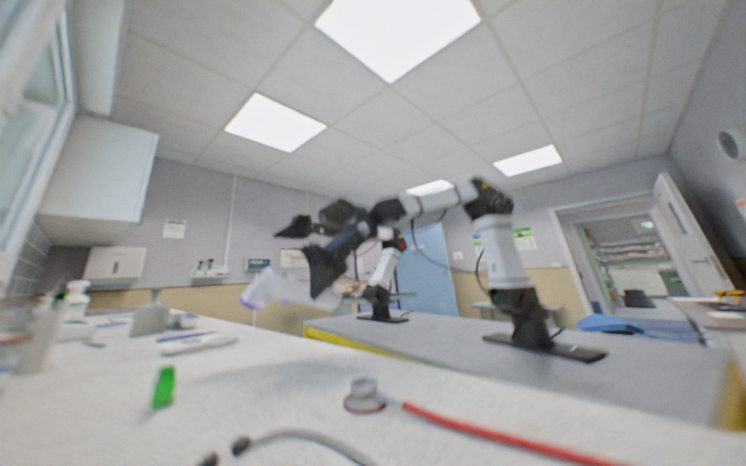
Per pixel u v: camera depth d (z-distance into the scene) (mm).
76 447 221
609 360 404
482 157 2711
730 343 964
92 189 1151
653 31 1330
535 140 2409
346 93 1667
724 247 2440
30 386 371
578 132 2304
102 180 1184
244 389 323
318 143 2266
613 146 2614
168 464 194
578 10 1202
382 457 190
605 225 6901
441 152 2554
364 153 2494
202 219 2465
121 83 1493
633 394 296
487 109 1908
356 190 3550
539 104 1880
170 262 2185
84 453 212
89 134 1202
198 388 333
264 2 1099
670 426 209
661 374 345
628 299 4823
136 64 1371
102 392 336
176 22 1163
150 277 2063
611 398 290
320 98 1701
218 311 2322
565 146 2561
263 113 1817
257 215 2874
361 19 1188
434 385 307
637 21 1272
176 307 2120
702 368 357
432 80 1592
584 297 3061
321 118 1915
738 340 953
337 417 247
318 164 2683
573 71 1578
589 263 4394
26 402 317
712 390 296
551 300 3281
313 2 1109
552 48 1404
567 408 243
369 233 489
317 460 190
